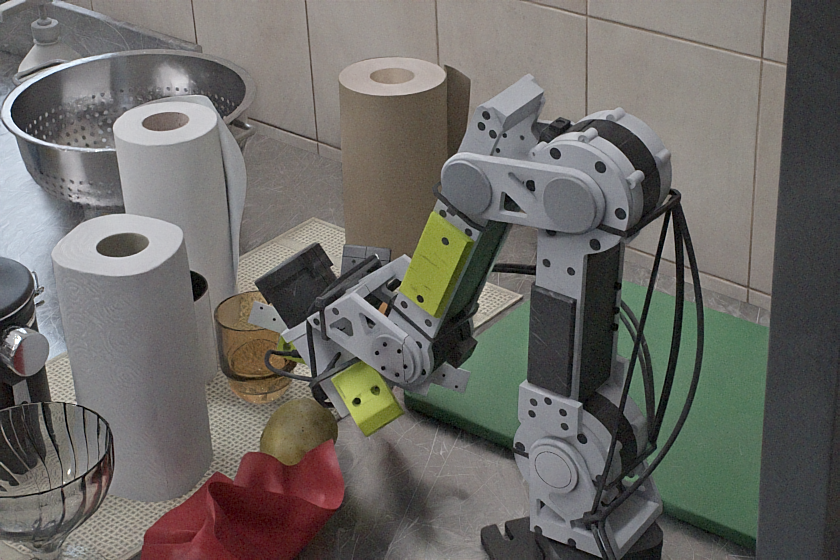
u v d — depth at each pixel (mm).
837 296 831
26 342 1461
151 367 1451
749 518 1443
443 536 1463
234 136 1934
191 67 2074
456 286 1283
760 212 1807
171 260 1432
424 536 1464
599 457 1274
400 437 1593
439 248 1266
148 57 2081
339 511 1500
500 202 1211
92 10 2441
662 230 1223
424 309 1303
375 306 1427
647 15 1799
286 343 1518
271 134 2290
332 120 2197
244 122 1910
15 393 1504
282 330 1523
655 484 1348
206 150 1661
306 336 1398
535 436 1302
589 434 1273
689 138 1829
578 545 1317
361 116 1791
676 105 1822
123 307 1419
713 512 1452
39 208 2035
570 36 1879
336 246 1915
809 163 810
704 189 1843
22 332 1463
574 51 1884
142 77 2092
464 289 1316
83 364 1466
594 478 1286
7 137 2214
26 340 1460
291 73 2212
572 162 1168
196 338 1500
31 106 2016
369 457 1568
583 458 1284
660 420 1313
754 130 1770
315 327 1380
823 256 827
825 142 800
